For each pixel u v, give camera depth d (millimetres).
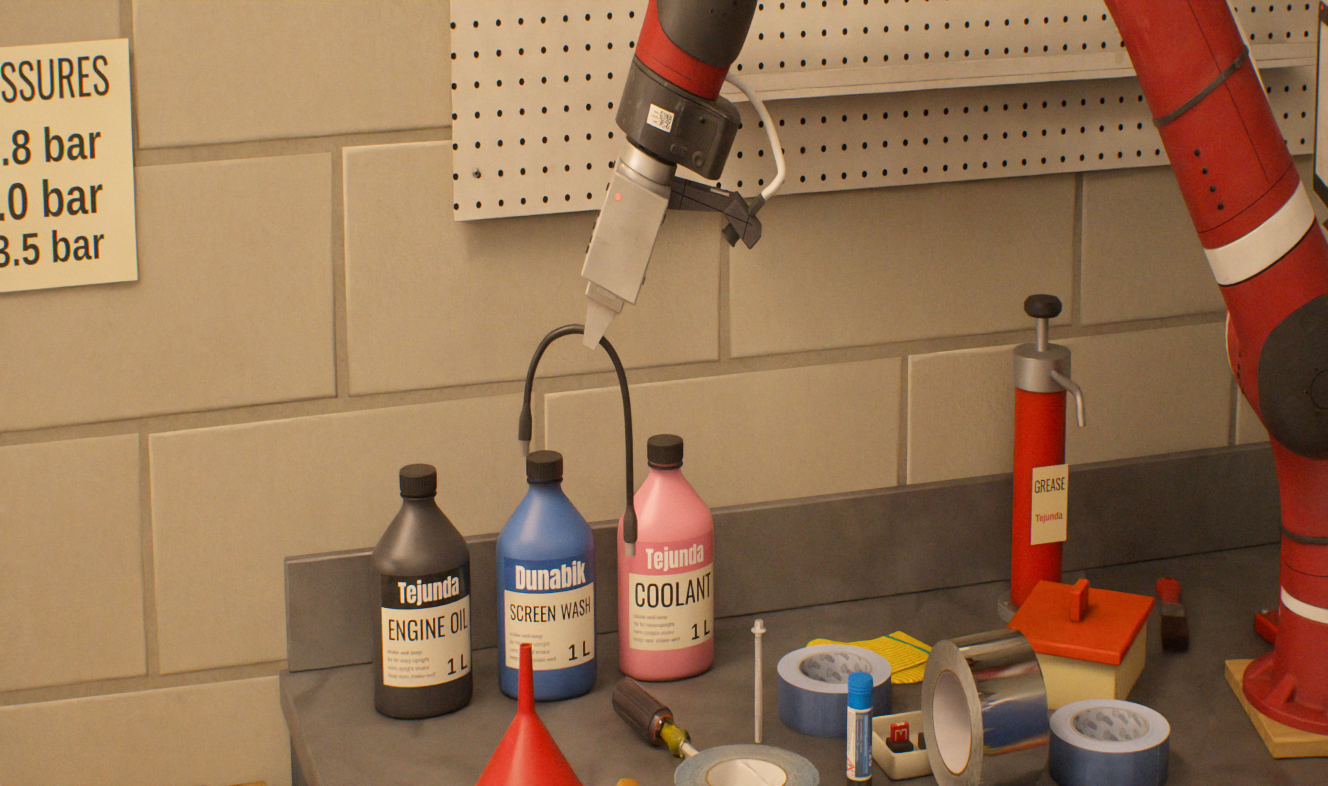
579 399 2880
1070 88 2964
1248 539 3146
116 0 2654
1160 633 2896
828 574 2984
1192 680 2771
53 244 2672
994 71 2825
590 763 2596
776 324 2933
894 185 2920
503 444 2862
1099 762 2498
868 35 2879
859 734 2503
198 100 2696
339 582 2811
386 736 2659
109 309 2706
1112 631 2705
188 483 2764
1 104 2631
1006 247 3002
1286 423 2405
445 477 2849
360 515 2827
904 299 2975
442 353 2823
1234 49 2345
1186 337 3095
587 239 2850
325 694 2760
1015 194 2994
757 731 2636
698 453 2933
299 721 2695
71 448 2720
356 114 2748
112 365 2717
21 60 2629
